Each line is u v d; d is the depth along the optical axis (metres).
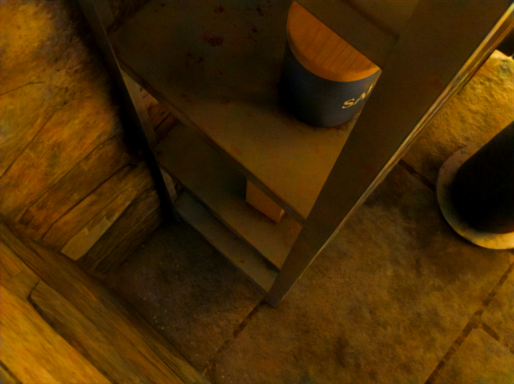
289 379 1.417
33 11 0.586
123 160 1.018
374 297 1.496
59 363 0.373
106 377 0.475
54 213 0.943
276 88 0.691
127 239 1.368
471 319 1.496
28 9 0.579
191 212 1.414
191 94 0.681
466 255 1.548
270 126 0.675
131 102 0.808
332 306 1.481
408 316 1.486
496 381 1.450
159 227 1.518
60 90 0.722
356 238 1.542
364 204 1.575
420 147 1.641
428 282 1.518
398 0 0.287
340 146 0.672
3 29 0.571
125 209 1.220
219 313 1.456
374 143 0.372
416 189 1.599
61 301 0.588
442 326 1.483
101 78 0.779
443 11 0.240
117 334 0.746
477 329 1.488
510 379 1.453
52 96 0.717
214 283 1.479
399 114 0.324
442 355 1.461
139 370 0.621
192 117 0.672
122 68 0.710
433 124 1.667
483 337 1.481
